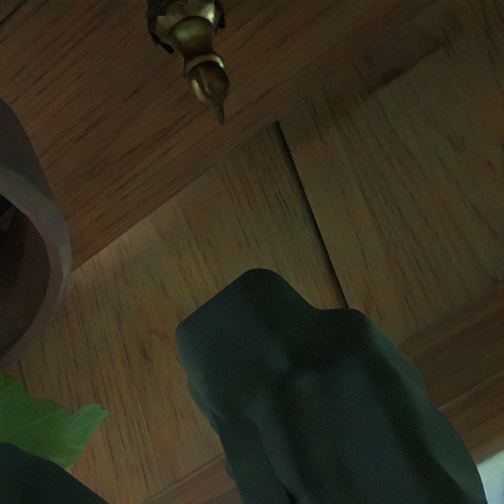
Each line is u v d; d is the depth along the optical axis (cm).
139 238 70.3
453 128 60.5
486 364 55.4
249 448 16.5
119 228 63.1
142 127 57.2
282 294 17.1
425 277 59.8
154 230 69.8
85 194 60.0
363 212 62.4
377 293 61.1
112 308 70.4
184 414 66.1
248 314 16.8
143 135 57.7
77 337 71.5
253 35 54.3
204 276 67.2
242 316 16.8
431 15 62.5
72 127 55.8
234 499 61.4
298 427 16.3
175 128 57.9
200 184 68.6
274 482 15.9
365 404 16.0
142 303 69.3
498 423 47.7
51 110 54.5
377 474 15.4
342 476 15.6
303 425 16.3
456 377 56.1
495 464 48.8
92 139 56.9
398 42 63.3
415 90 62.1
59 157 57.3
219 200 67.7
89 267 72.0
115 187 60.3
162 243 69.3
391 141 62.3
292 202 65.0
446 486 14.8
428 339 57.2
